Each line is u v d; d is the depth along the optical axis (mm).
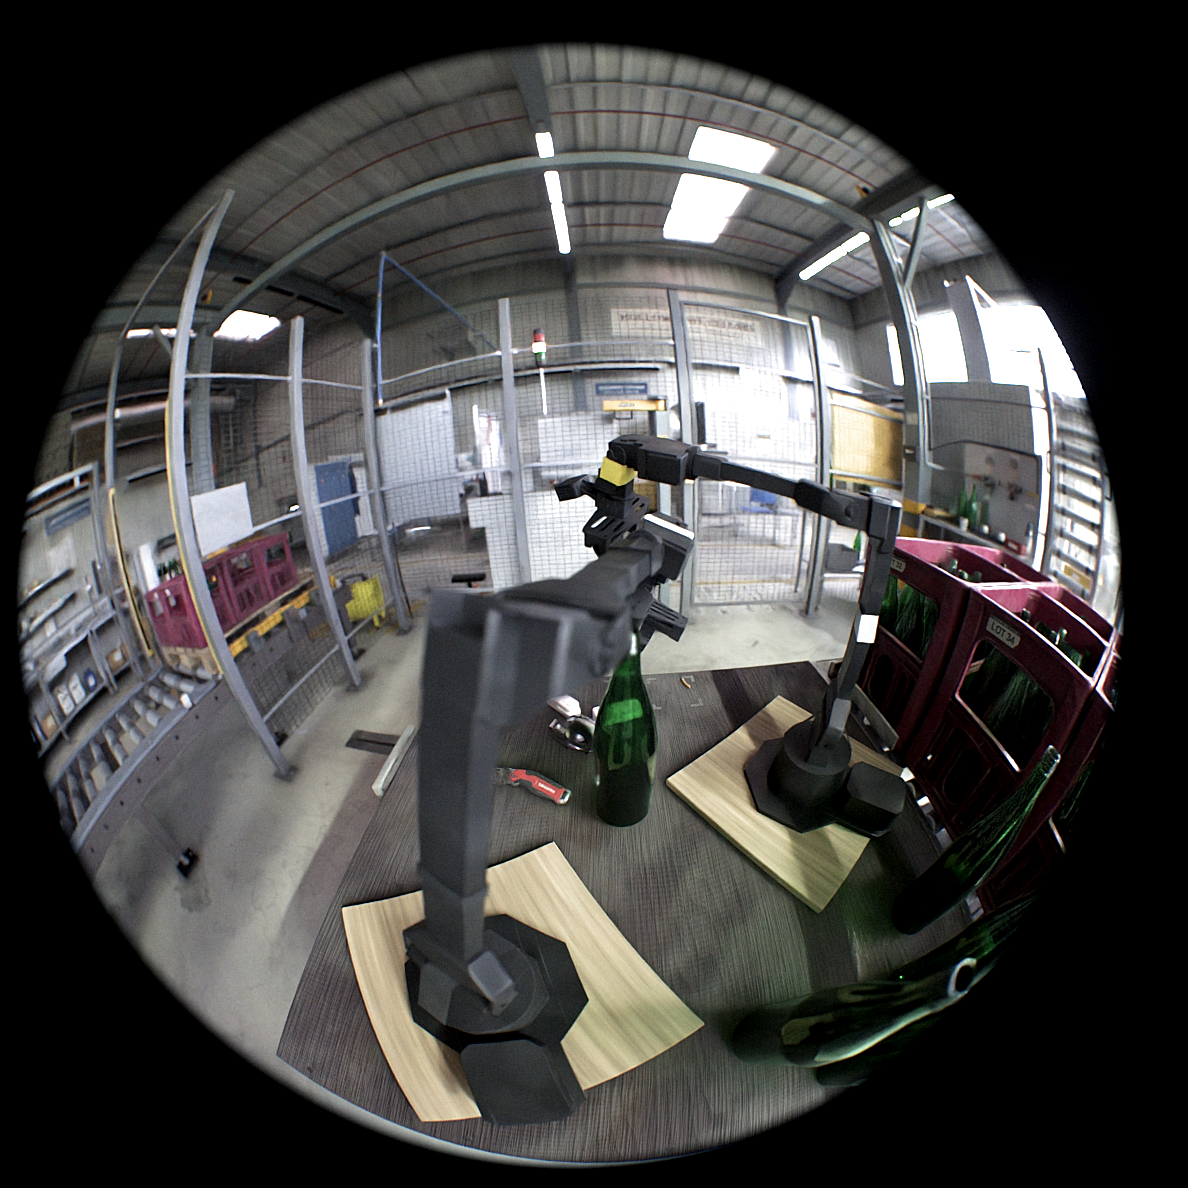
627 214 3212
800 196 781
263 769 1201
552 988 223
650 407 1825
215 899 463
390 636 2557
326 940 238
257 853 765
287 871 749
